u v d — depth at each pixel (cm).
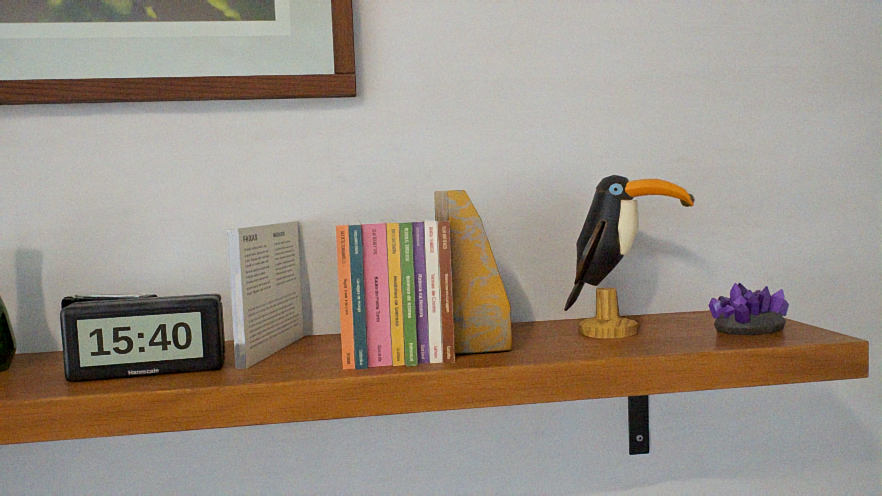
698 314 82.3
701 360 63.9
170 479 78.4
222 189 77.0
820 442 88.2
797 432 87.7
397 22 78.1
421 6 78.3
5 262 74.7
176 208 76.5
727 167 84.1
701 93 83.1
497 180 80.7
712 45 82.8
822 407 87.9
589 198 82.2
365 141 78.5
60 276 75.5
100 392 58.2
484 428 82.6
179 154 76.1
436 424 81.8
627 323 72.4
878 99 86.0
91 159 75.0
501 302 66.3
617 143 82.2
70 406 57.3
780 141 84.7
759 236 85.2
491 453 82.9
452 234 65.3
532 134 80.9
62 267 75.4
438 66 79.0
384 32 78.0
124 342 62.1
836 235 86.5
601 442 84.5
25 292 75.1
